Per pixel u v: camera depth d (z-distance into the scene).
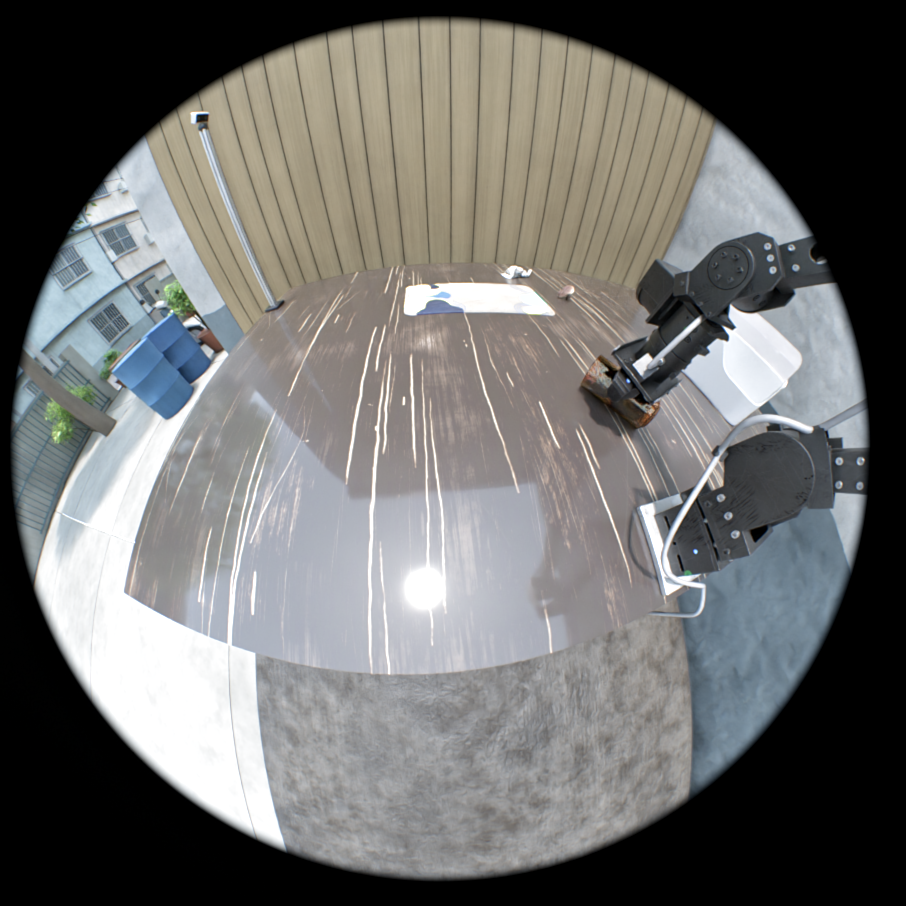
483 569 0.205
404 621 0.179
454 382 0.344
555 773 0.383
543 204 0.588
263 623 0.165
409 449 0.281
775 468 0.069
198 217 0.381
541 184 0.517
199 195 0.312
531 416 0.306
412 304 0.507
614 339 0.442
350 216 0.604
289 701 0.594
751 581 0.377
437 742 0.540
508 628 0.173
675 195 0.380
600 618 0.167
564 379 0.350
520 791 0.348
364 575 0.202
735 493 0.106
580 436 0.287
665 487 0.238
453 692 0.681
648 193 0.426
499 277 0.642
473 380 0.346
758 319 0.180
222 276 0.642
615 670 0.644
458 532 0.226
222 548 0.205
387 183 0.517
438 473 0.263
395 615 0.182
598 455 0.270
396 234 0.700
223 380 0.394
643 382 0.215
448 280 0.614
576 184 0.489
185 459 0.278
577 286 0.652
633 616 0.161
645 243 0.635
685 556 0.155
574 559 0.203
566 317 0.486
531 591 0.190
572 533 0.218
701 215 0.358
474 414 0.309
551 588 0.190
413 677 0.722
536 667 0.719
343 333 0.446
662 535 0.192
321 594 0.189
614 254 0.727
